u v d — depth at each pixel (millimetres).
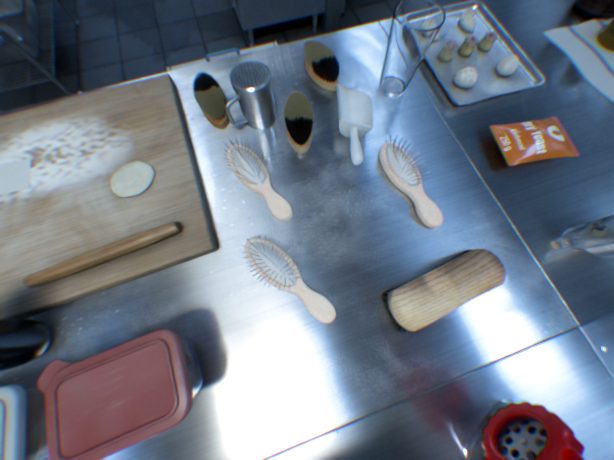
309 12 1614
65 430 275
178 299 397
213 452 332
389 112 521
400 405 349
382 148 472
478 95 531
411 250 423
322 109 524
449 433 338
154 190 432
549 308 391
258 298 397
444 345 374
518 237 430
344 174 472
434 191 460
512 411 292
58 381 289
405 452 331
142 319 387
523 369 363
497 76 549
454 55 571
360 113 509
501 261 379
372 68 563
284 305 393
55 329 382
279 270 386
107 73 1645
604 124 510
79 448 269
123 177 437
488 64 561
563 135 478
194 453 331
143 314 389
